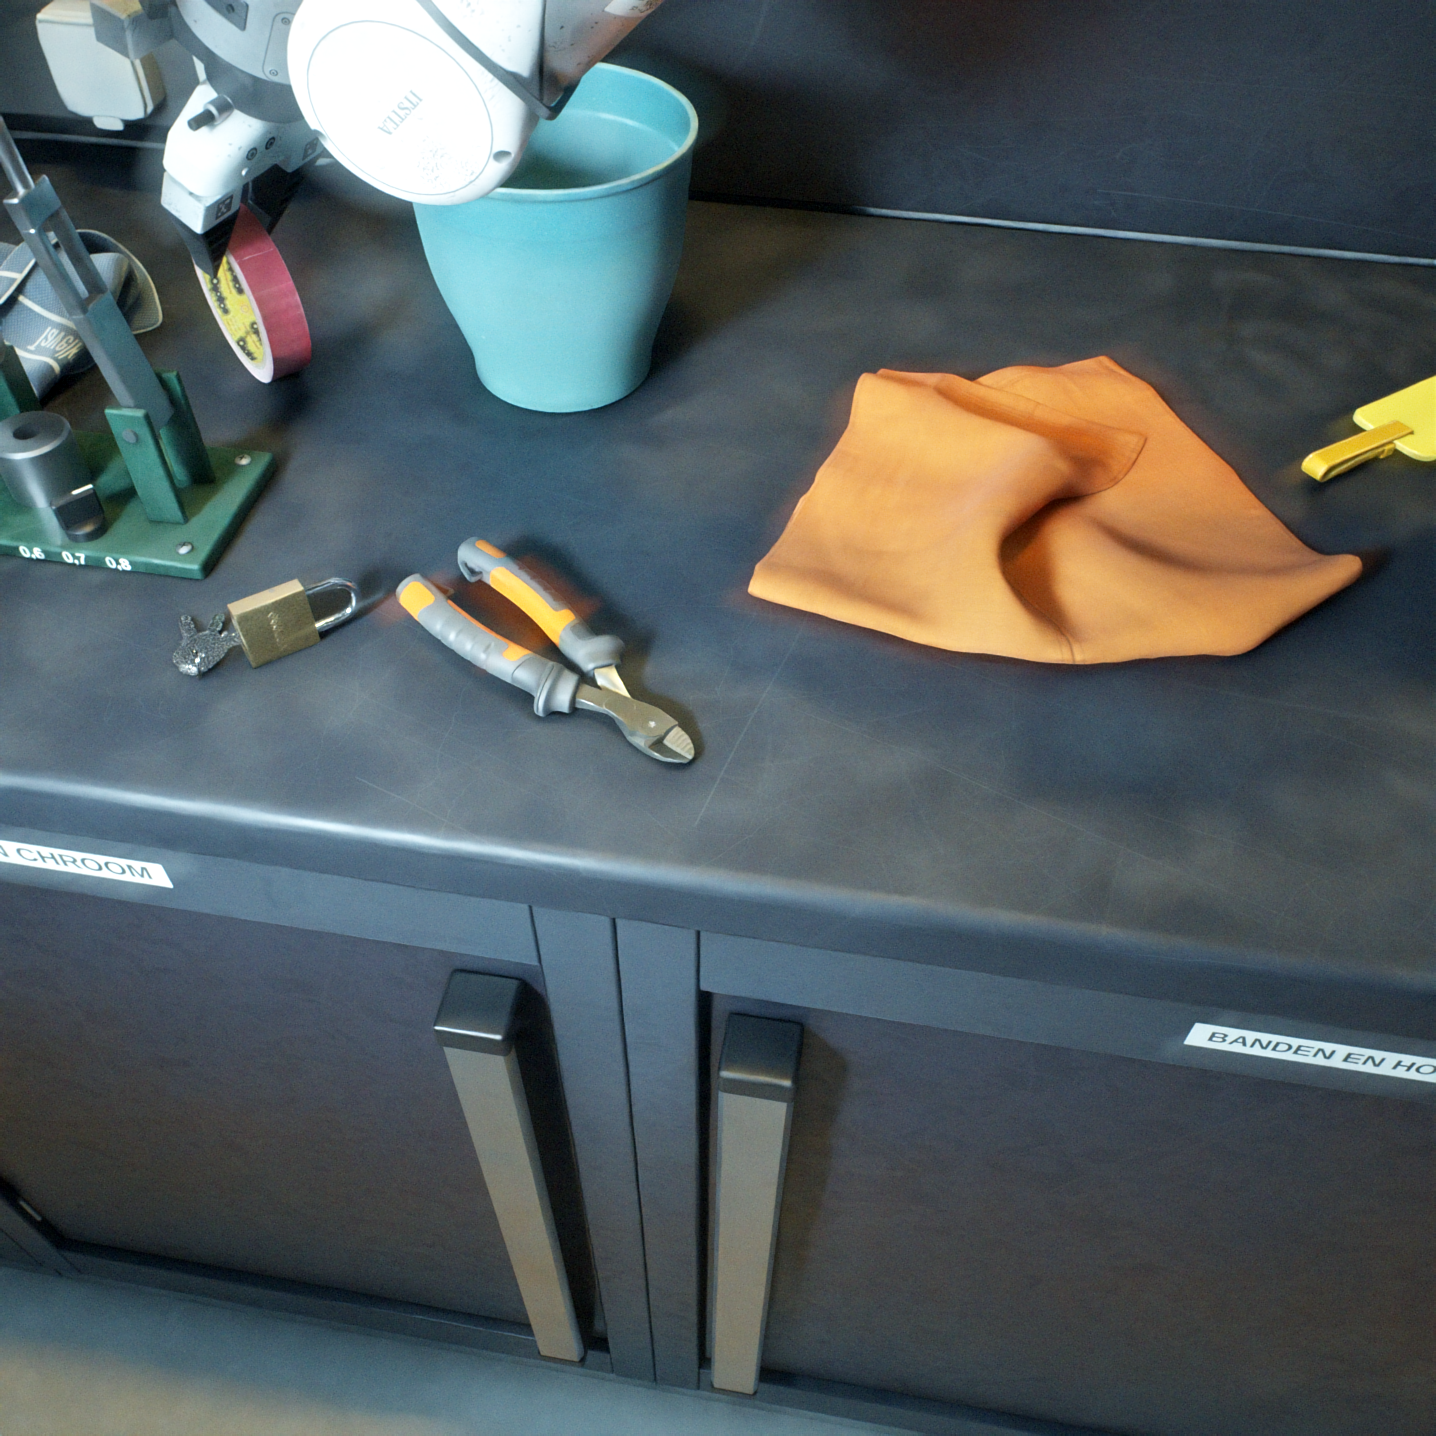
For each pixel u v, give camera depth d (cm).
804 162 102.4
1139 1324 101.4
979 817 64.1
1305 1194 80.0
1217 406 87.1
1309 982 59.1
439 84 50.5
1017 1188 86.5
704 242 100.9
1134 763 66.5
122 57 95.8
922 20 93.2
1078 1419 122.8
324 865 65.9
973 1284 101.0
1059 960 61.1
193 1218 122.6
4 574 75.0
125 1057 95.7
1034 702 69.2
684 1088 80.9
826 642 72.0
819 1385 127.6
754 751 66.8
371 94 51.5
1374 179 96.1
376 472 81.6
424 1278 124.4
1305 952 59.2
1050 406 85.9
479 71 49.7
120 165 108.3
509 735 67.3
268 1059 91.5
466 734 67.3
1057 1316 103.2
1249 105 93.7
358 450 83.1
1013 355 90.9
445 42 48.9
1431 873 62.1
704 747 66.9
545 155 86.6
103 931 80.9
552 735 67.3
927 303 95.3
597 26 49.6
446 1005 74.8
